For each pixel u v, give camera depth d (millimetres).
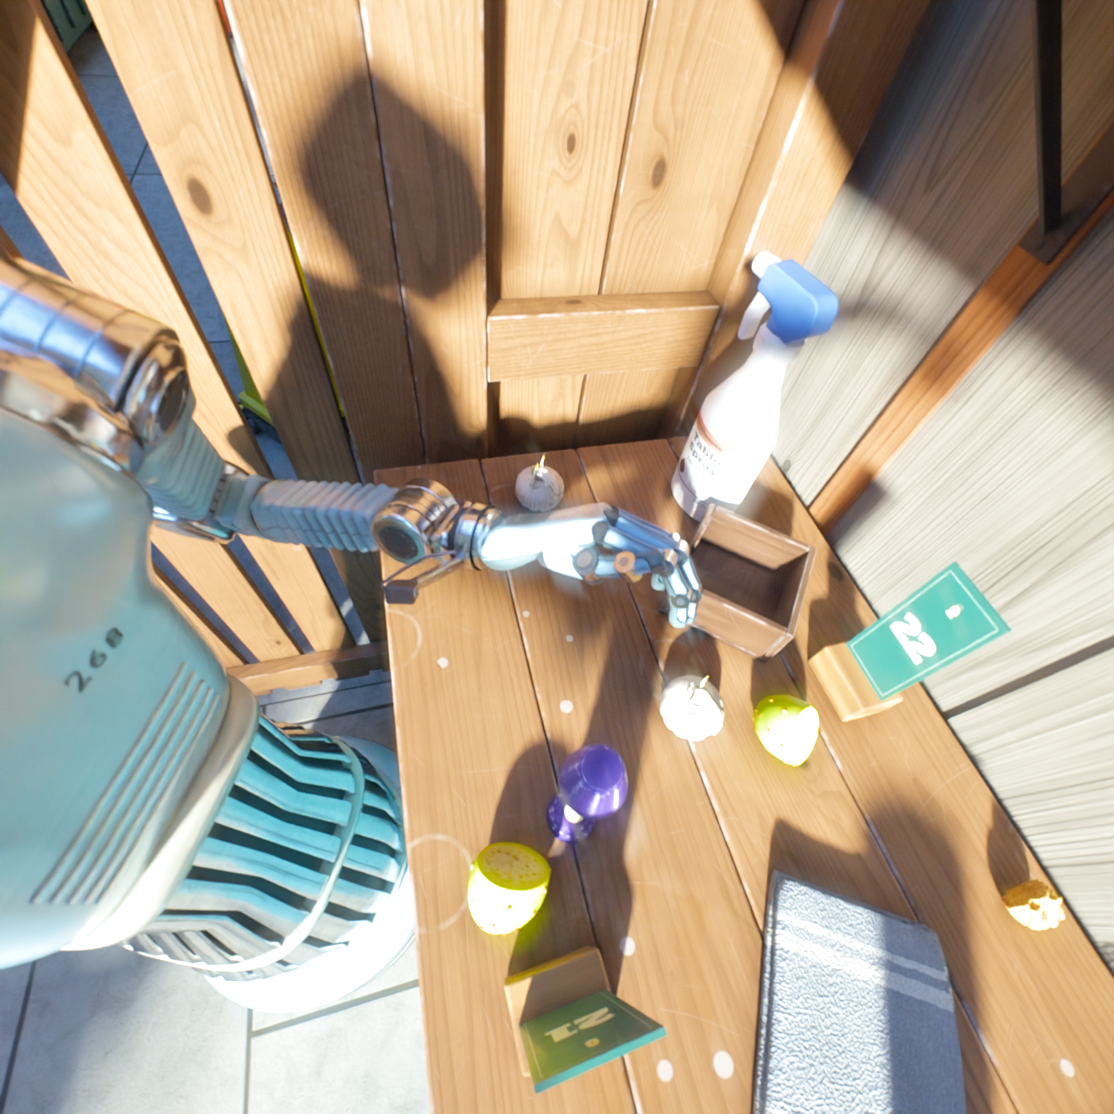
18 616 237
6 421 231
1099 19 380
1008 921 444
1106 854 455
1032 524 472
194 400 408
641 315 643
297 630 1504
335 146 434
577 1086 362
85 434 276
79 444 267
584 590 590
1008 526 492
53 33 386
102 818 332
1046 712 479
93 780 315
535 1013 351
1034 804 507
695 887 436
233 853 501
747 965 409
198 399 634
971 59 463
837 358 656
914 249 539
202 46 401
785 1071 355
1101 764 449
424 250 517
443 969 390
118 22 381
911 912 441
